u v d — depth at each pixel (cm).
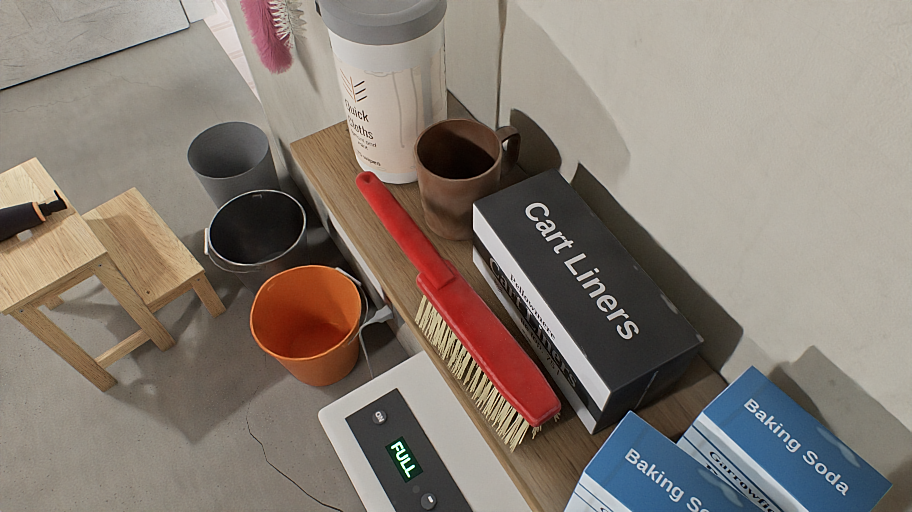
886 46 31.1
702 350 56.0
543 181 56.2
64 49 260.7
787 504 37.3
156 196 227.4
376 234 64.2
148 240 185.5
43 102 256.0
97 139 244.0
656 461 37.5
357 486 110.6
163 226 188.4
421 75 57.3
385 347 192.2
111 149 240.9
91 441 176.5
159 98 257.3
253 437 176.6
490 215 54.0
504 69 63.4
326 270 178.3
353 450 113.8
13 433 178.1
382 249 63.1
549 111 59.7
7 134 245.7
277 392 184.2
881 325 38.7
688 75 42.7
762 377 40.5
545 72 57.3
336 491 168.1
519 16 56.9
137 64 269.5
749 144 40.9
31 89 260.5
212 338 194.5
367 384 121.3
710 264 49.7
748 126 40.4
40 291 147.5
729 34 38.4
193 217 221.8
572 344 47.7
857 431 44.5
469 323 51.2
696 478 36.9
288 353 190.4
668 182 49.5
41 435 177.7
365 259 63.4
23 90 260.2
